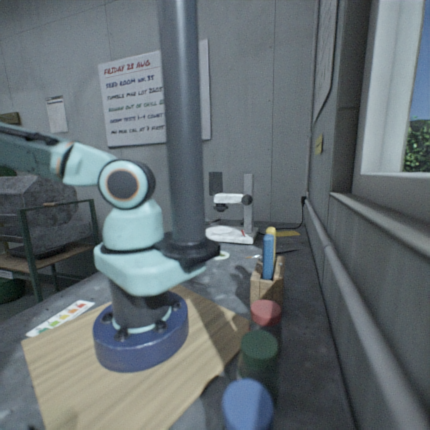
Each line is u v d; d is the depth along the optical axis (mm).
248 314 480
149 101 1598
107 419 272
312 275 650
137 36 1551
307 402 295
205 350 373
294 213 1443
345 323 347
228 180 1545
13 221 1673
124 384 316
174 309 412
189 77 275
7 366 364
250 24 1310
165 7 259
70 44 1741
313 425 269
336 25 545
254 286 472
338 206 437
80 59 1739
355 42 469
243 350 279
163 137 1618
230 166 1520
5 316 1906
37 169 326
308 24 1219
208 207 1634
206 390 314
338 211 435
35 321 474
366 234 271
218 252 339
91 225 2058
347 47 474
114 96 1684
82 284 628
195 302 513
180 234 314
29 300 2138
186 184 298
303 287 585
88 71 1737
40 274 2462
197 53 280
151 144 1684
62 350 381
